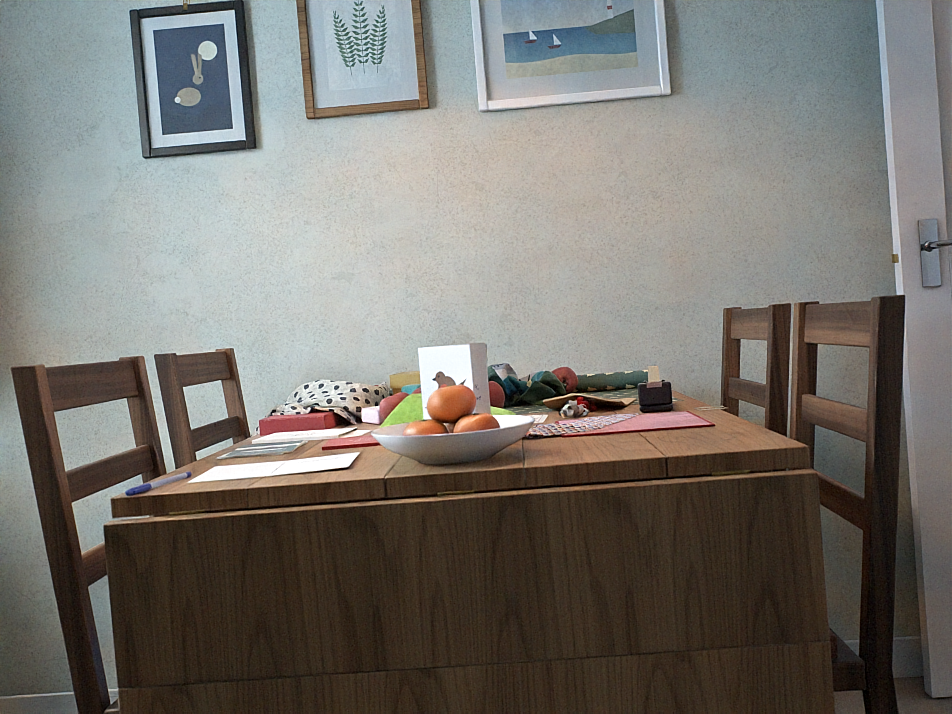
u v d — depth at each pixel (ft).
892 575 4.255
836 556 7.836
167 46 7.915
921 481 7.259
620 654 3.824
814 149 7.757
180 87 7.920
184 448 6.184
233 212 7.959
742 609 3.798
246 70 7.863
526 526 3.824
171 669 3.896
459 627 3.845
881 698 4.272
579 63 7.786
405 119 7.882
